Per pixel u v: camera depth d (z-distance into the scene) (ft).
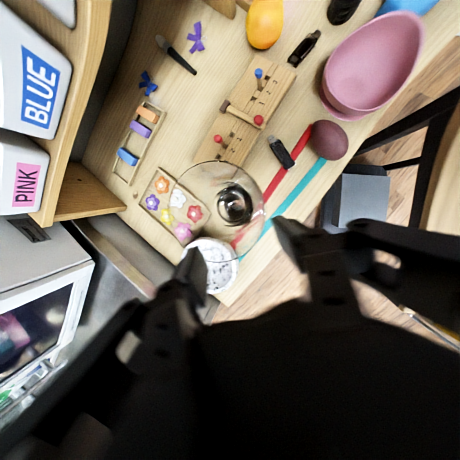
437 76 2.503
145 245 1.378
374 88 0.801
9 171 0.563
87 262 0.933
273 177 1.079
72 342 1.387
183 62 1.013
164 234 1.335
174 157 1.200
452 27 0.751
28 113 0.518
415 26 0.650
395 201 2.976
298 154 1.017
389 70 0.745
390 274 0.176
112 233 1.235
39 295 0.695
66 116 0.588
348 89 0.845
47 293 0.730
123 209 1.343
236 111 0.955
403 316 3.321
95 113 1.265
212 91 1.053
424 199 0.835
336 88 0.859
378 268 0.193
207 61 1.016
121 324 0.182
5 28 0.435
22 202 0.644
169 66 1.077
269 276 3.891
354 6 0.758
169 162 1.216
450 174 0.746
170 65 1.074
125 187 1.343
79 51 0.521
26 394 0.961
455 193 0.756
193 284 0.266
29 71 0.477
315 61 0.877
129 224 1.400
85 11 0.489
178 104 1.120
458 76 2.470
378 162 2.930
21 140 0.602
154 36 1.055
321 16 0.828
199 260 0.340
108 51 1.067
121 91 1.196
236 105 0.978
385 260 3.223
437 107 0.796
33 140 0.656
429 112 0.825
